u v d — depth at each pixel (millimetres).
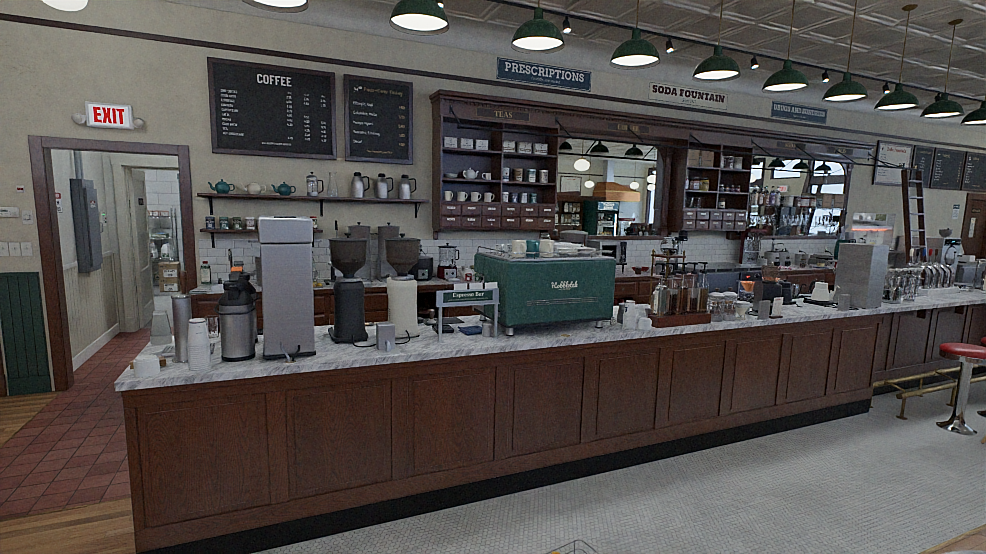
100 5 4143
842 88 4328
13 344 4219
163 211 9488
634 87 6355
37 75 4048
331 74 4876
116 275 6270
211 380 2221
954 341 5223
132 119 4266
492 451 2889
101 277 5851
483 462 2870
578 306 3096
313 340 2493
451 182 5555
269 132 4737
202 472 2279
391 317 2867
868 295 4135
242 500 2367
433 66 5307
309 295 2454
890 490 3121
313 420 2447
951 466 3443
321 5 4740
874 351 4268
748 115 7172
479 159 5649
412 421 2663
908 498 3037
